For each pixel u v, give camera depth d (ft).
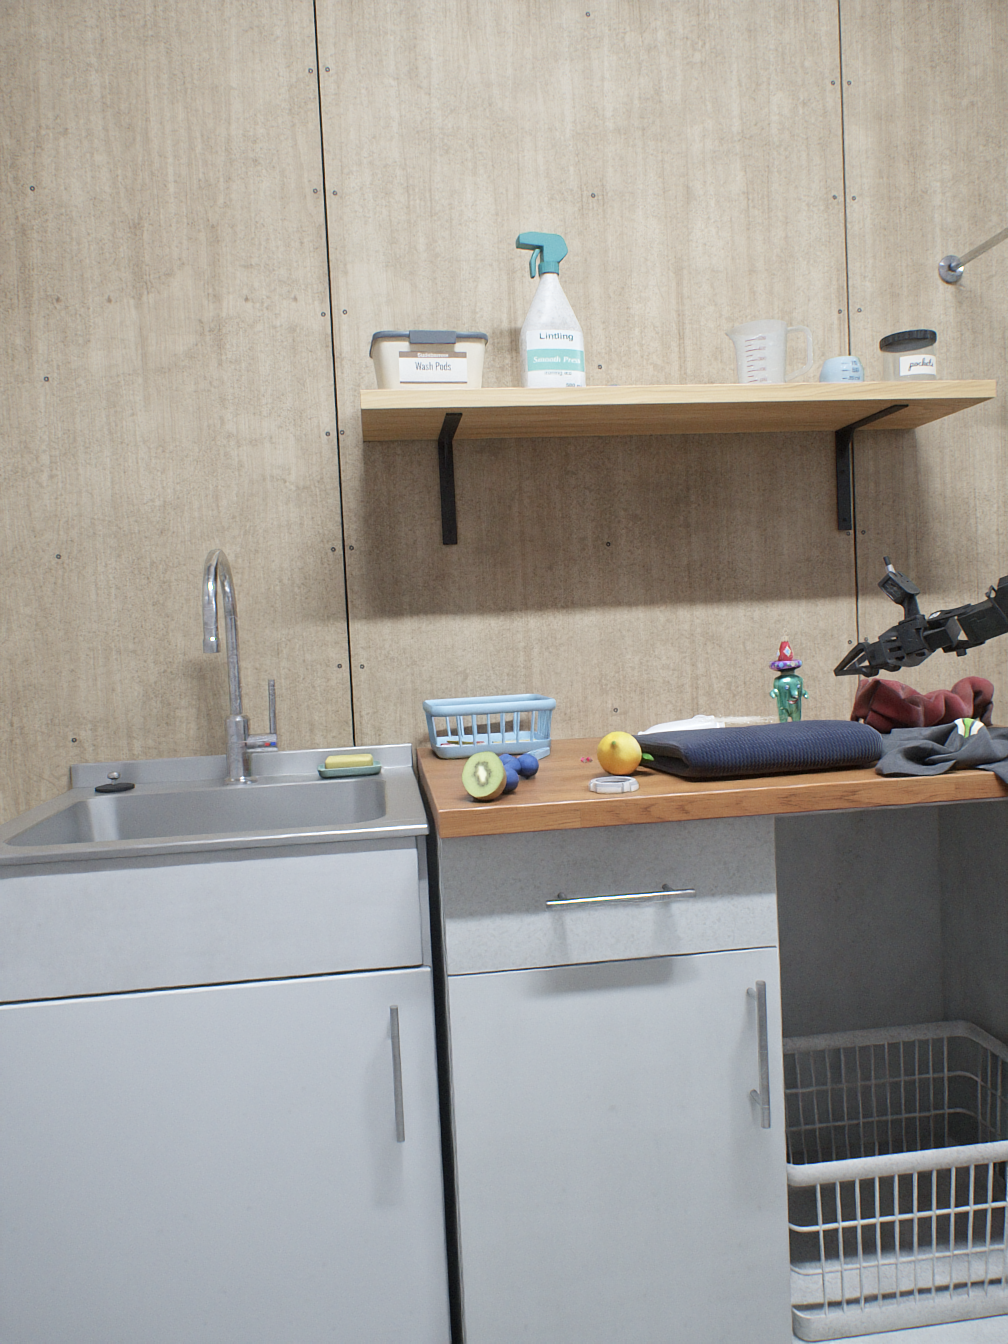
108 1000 3.715
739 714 5.773
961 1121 5.816
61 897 3.684
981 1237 4.976
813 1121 5.873
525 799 3.722
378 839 3.827
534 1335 3.845
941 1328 4.374
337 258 5.375
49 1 5.136
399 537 5.479
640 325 5.604
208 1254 3.801
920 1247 4.921
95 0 5.164
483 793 3.682
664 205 5.594
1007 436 5.917
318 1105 3.832
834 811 3.985
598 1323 3.877
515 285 5.505
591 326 5.568
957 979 5.780
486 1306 3.816
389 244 5.407
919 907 5.904
